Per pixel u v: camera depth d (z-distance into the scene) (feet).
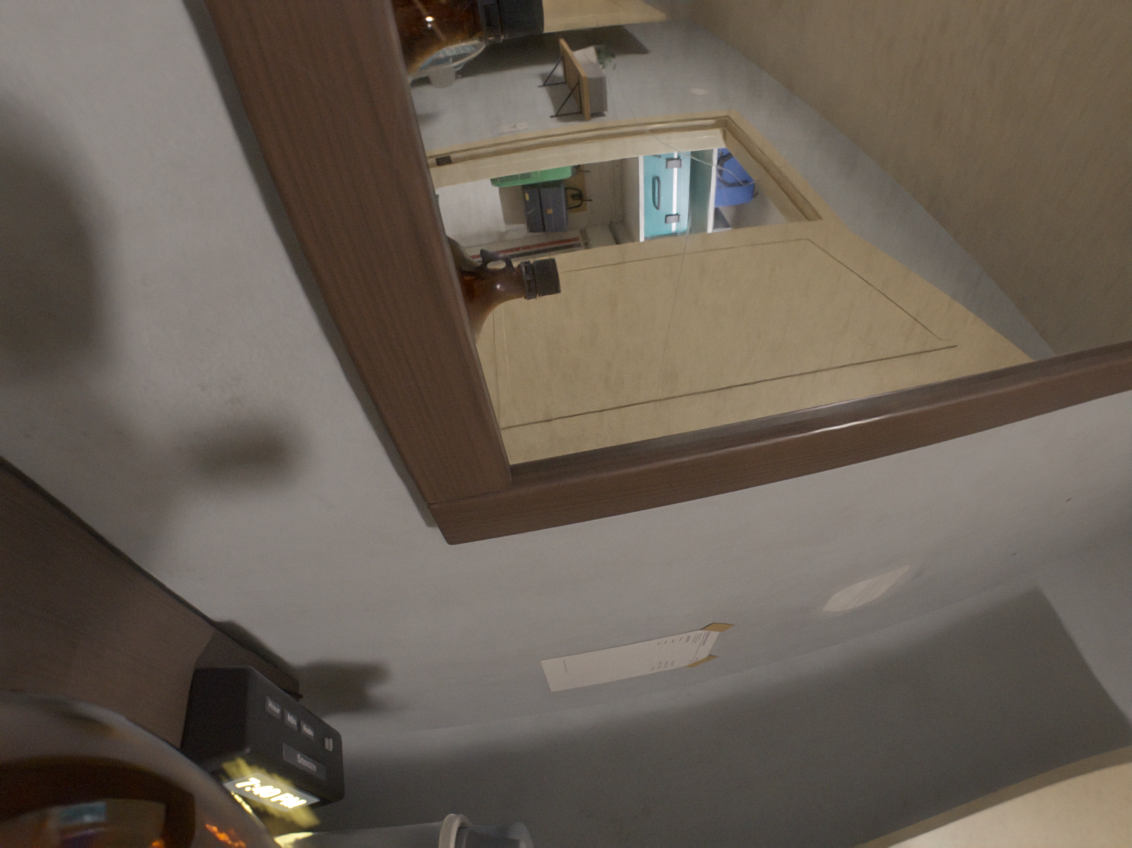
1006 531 2.138
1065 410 1.422
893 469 1.438
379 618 1.579
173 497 1.026
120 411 0.831
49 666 0.827
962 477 1.585
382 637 1.692
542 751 2.662
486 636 1.798
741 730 2.643
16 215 0.551
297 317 0.779
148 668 1.089
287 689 1.692
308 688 2.020
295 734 1.337
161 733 1.062
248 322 0.766
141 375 0.787
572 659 2.106
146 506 1.032
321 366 0.855
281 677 1.716
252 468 1.003
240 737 1.119
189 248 0.655
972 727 2.448
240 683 1.219
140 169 0.557
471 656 1.929
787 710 2.678
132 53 0.464
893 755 2.440
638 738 2.671
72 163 0.526
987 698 2.527
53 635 0.850
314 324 0.794
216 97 0.524
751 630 2.269
